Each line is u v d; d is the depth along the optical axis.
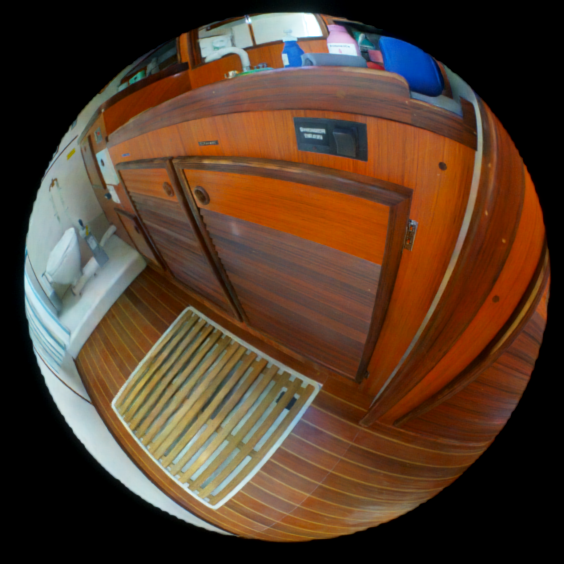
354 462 0.606
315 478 0.588
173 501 0.448
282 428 0.734
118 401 0.817
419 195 0.239
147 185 0.584
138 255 1.289
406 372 0.295
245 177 0.362
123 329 1.088
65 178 0.917
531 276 0.115
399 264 0.315
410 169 0.223
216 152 0.372
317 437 0.695
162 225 0.717
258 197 0.380
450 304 0.177
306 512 0.480
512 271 0.136
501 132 0.055
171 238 0.740
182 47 0.523
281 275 0.510
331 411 0.750
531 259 0.108
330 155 0.272
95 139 0.619
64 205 0.998
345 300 0.446
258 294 0.633
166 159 0.441
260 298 0.648
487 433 0.309
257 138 0.309
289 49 0.326
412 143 0.199
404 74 0.179
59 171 0.810
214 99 0.268
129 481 0.347
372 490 0.504
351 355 0.582
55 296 1.053
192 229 0.583
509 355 0.167
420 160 0.208
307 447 0.675
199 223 0.539
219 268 0.650
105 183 0.895
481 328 0.201
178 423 0.769
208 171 0.399
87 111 0.704
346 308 0.461
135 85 0.497
